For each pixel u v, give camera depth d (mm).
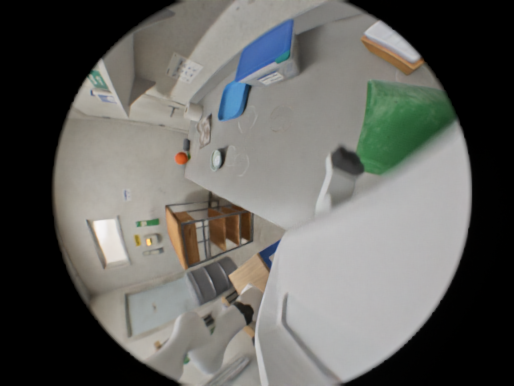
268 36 193
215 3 141
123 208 1355
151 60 316
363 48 138
